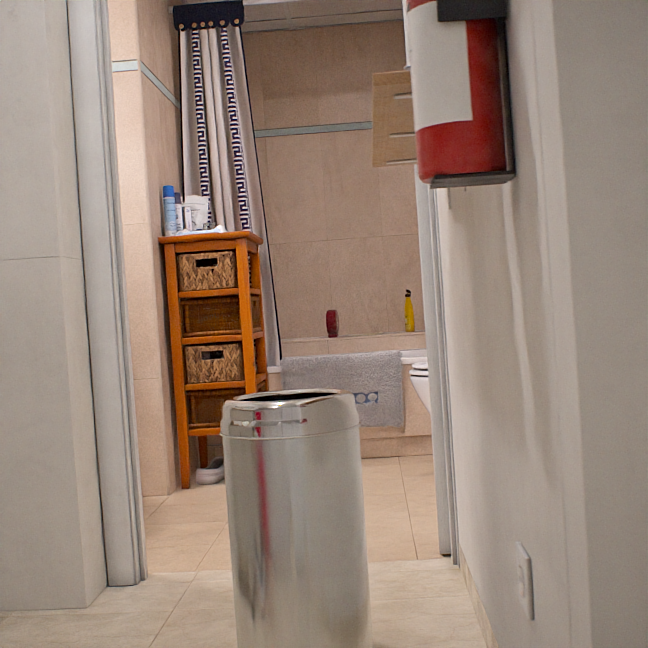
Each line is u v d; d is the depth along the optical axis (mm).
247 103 4121
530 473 1140
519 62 1023
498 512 1484
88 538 2238
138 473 2403
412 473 3670
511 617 1400
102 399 2343
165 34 4040
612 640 844
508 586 1414
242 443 1586
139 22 3554
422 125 1093
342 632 1585
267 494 1566
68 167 2276
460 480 2163
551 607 1047
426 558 2432
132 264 3539
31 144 2170
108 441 2345
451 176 1076
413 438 4097
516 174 1098
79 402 2244
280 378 4101
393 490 3359
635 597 842
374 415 4044
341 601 1585
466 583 2152
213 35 4118
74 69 2329
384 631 1903
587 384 840
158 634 1973
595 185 836
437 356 2424
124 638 1960
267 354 4203
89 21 2324
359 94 5031
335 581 1579
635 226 835
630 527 841
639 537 841
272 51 5050
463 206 1706
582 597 875
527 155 1016
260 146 5065
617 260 837
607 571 843
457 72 1064
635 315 837
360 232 5047
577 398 846
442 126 1072
